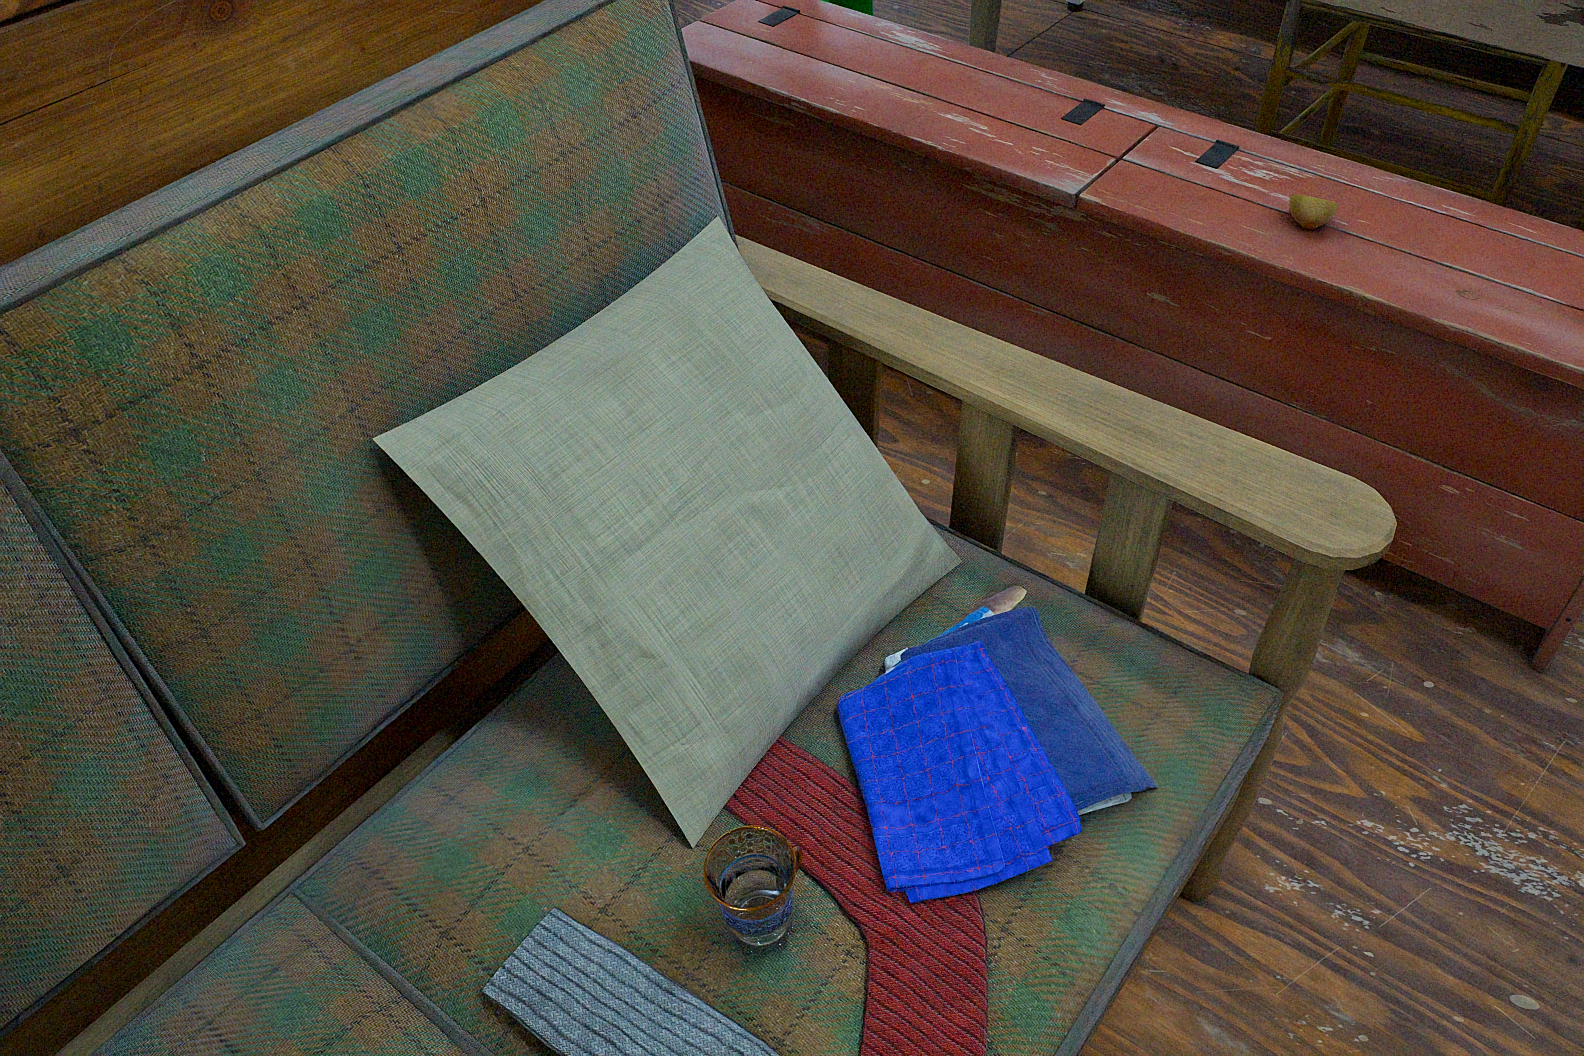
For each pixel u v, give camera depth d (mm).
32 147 880
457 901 992
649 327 1062
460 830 1031
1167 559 1825
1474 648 1704
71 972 903
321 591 970
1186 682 1148
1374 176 1697
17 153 874
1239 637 1721
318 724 1004
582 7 1072
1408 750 1589
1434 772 1565
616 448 999
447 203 971
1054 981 950
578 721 1114
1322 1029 1339
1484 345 1449
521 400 987
